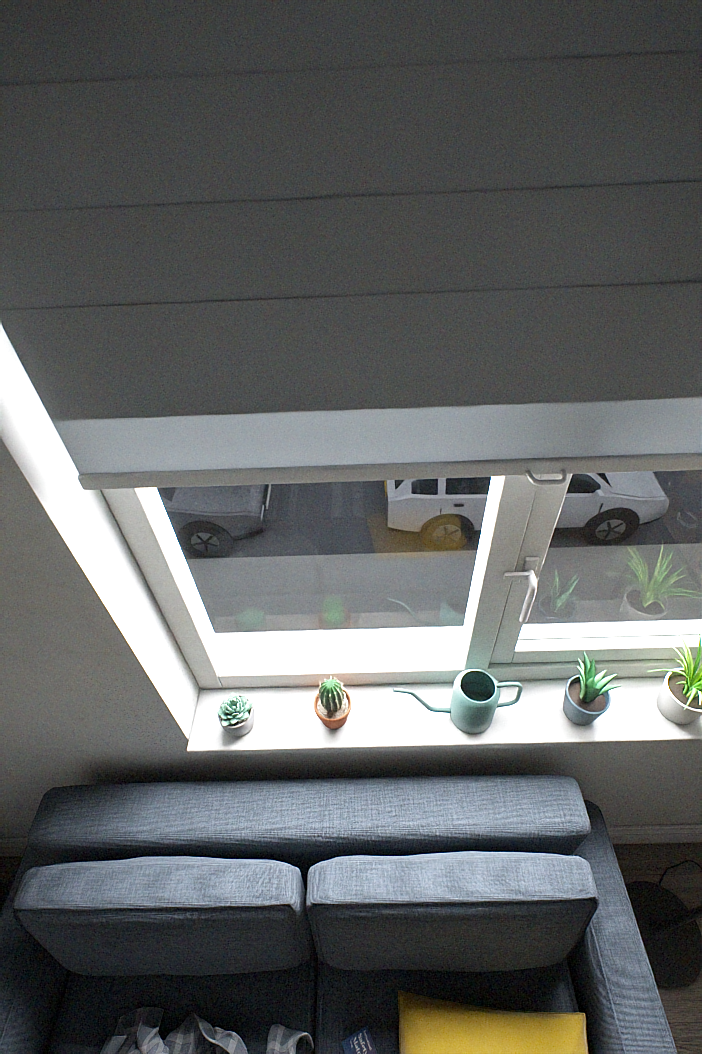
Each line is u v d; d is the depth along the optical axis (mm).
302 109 469
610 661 1295
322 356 632
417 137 484
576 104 468
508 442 724
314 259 556
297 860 1285
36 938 1203
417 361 638
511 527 944
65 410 681
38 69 449
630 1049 1079
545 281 574
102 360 633
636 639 1269
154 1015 1252
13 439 665
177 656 1206
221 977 1301
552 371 649
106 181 506
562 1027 1152
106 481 755
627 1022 1105
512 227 536
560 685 1317
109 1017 1266
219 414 688
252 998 1273
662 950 1624
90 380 652
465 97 464
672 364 644
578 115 474
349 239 543
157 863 1171
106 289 576
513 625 1181
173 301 586
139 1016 1251
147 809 1244
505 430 710
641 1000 1127
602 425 706
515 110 471
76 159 493
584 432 713
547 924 1102
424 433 712
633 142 488
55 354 627
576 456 742
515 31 435
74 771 1392
